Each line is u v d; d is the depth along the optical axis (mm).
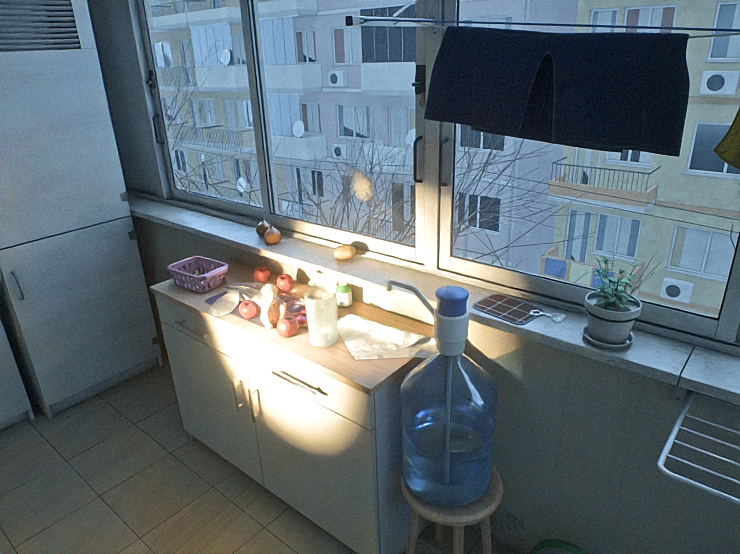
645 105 1036
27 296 2437
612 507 1556
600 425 1494
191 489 2209
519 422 1678
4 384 2514
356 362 1589
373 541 1725
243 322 1852
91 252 2619
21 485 2256
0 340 2458
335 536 1875
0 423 2595
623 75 1046
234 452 2186
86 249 2597
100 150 2538
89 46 2391
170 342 2239
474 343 1692
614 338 1315
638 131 1060
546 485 1690
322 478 1801
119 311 2805
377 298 1910
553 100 1186
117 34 2640
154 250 2928
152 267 3013
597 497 1579
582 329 1387
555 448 1620
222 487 2215
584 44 1076
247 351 1847
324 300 1993
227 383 2023
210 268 2222
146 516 2084
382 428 1580
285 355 1681
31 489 2231
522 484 1754
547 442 1633
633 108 1055
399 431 1664
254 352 1818
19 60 2196
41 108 2302
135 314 2880
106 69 2822
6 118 2210
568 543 1557
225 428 2166
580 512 1637
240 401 2003
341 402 1587
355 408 1552
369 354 1626
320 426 1703
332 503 1813
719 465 1312
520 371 1612
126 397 2830
